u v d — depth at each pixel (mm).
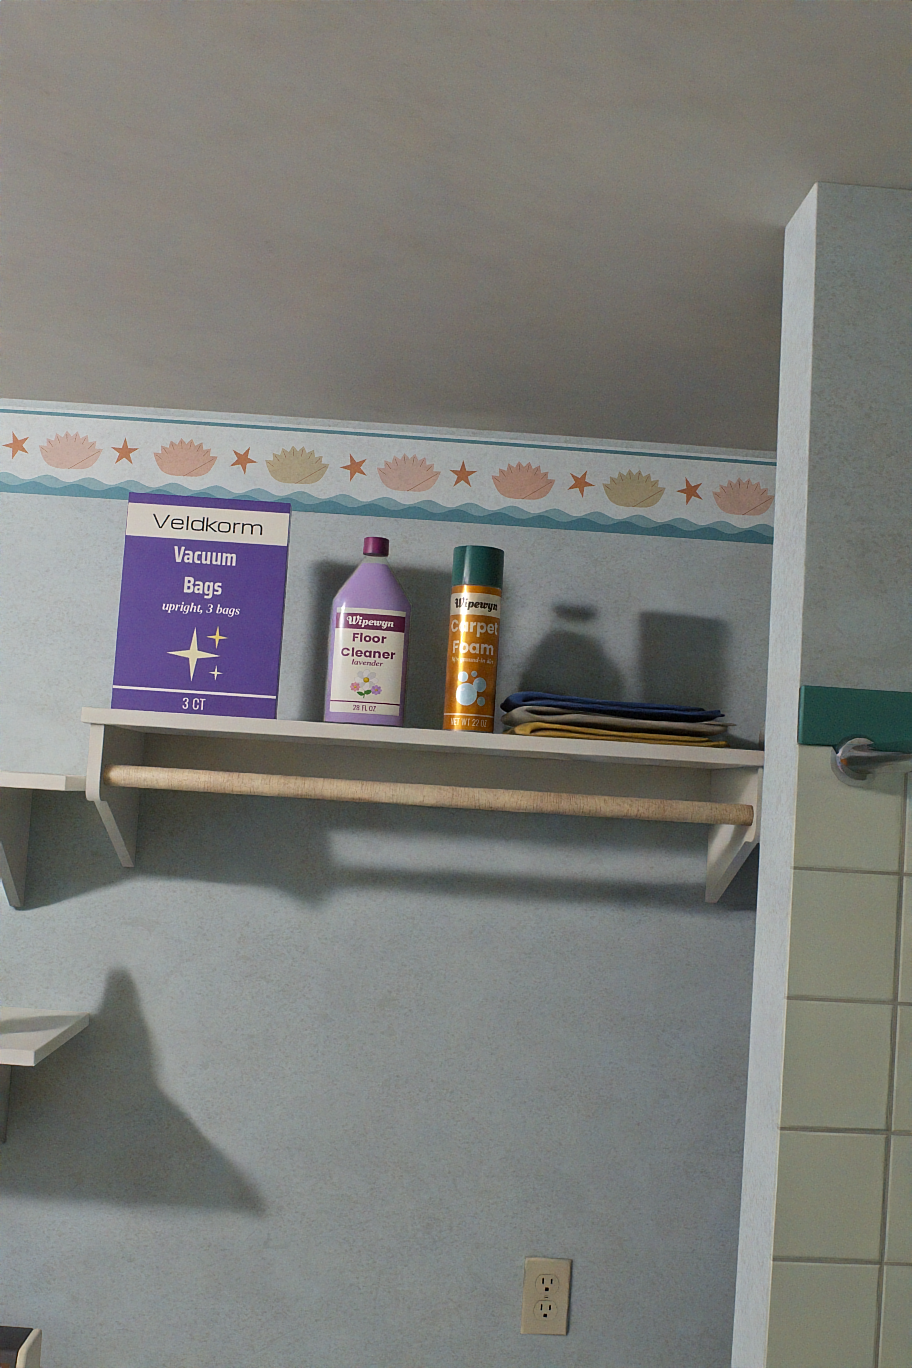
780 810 1173
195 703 1766
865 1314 1098
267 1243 1977
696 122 1092
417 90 1071
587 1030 2017
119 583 2044
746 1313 1161
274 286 1525
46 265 1497
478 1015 2013
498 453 2078
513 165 1191
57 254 1463
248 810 2025
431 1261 1983
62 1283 1962
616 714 1849
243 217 1339
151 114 1135
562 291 1486
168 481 2058
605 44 986
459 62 1024
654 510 2079
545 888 2031
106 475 2055
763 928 1201
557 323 1589
